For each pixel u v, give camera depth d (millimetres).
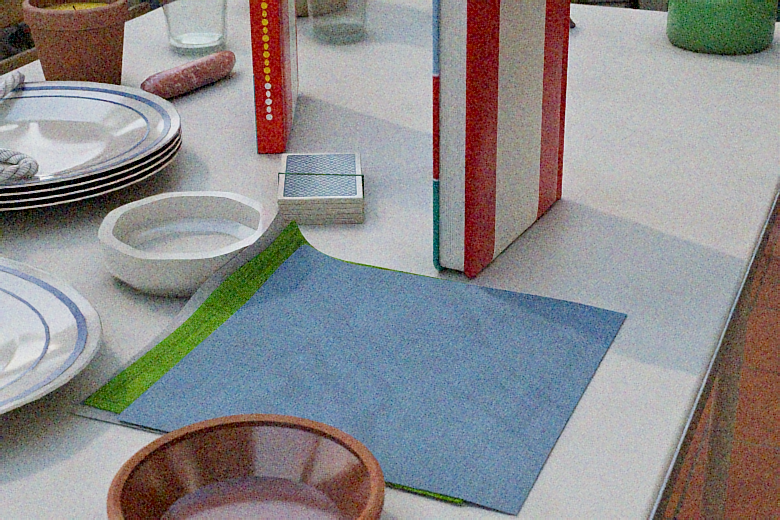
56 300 771
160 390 715
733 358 1529
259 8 1013
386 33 1402
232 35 1398
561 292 829
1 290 791
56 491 635
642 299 819
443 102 801
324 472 620
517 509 617
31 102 1091
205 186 1000
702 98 1189
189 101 1191
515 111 848
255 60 1031
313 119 1143
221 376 729
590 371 735
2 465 655
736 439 2020
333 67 1287
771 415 2083
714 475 1601
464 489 629
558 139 939
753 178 1007
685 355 754
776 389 2157
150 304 818
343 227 926
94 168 939
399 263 870
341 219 930
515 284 840
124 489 586
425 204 964
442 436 671
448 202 829
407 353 751
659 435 677
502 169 849
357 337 769
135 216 882
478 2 766
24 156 970
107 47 1188
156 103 1070
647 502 625
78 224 934
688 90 1211
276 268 841
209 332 778
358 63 1299
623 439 673
